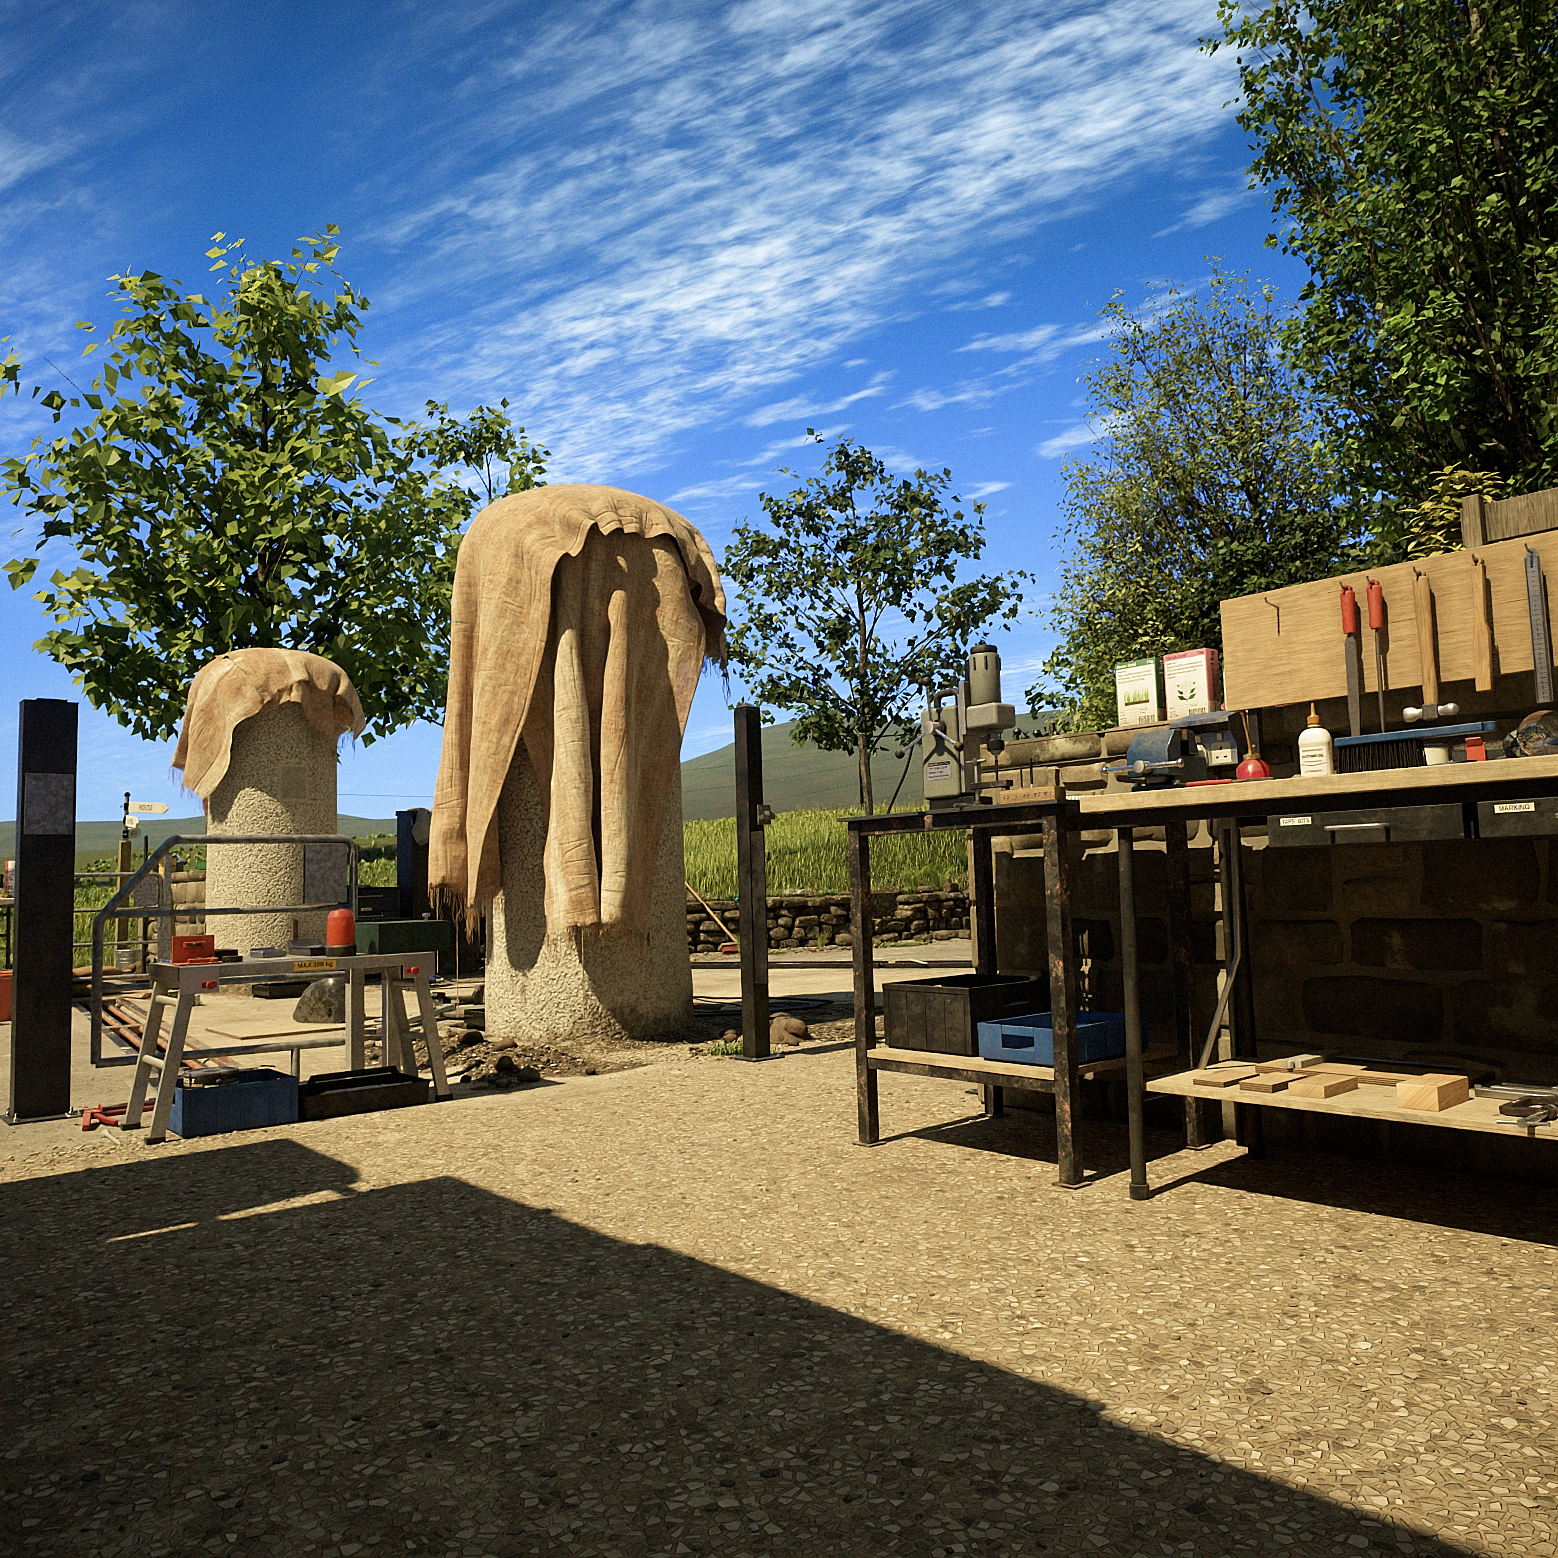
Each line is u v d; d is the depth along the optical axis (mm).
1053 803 2715
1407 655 2667
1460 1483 1327
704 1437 1506
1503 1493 1301
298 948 3966
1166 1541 1235
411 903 10213
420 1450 1490
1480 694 2652
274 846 8920
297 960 3719
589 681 5400
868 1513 1311
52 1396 1677
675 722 5534
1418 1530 1231
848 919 13447
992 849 3684
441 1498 1369
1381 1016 2793
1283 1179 2672
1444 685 2709
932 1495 1345
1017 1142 3138
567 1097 4026
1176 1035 3204
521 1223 2509
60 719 4003
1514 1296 1897
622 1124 3538
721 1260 2223
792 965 9816
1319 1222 2337
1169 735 2532
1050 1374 1665
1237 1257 2143
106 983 9026
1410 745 2173
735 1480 1393
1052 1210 2488
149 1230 2523
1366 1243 2195
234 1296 2089
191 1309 2027
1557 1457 1375
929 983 3323
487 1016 5540
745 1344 1810
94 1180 2992
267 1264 2269
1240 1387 1600
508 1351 1808
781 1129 3399
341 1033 6093
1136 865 3304
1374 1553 1197
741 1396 1625
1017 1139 3174
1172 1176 2733
